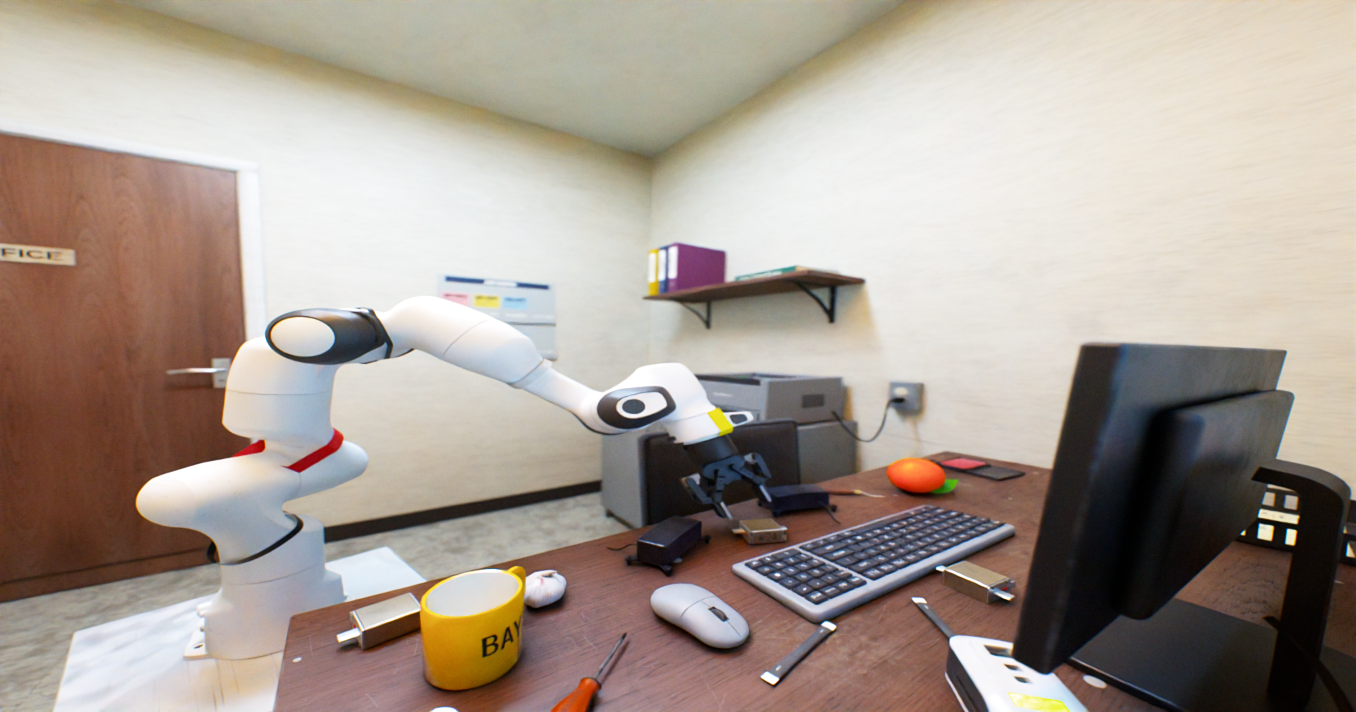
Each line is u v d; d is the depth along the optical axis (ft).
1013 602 1.669
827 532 2.298
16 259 4.305
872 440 4.873
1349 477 2.562
